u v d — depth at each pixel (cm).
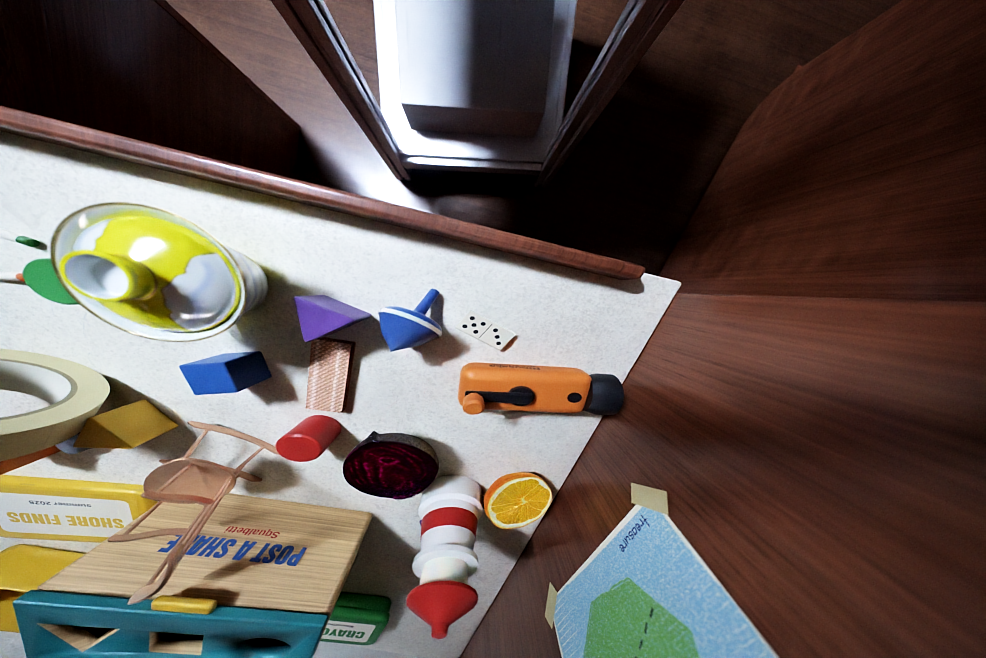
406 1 50.7
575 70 74.5
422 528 26.1
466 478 30.7
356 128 76.7
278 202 20.5
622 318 25.2
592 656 20.8
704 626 14.7
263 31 68.6
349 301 23.4
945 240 37.8
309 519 29.5
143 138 45.1
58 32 34.2
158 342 23.8
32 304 22.2
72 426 21.1
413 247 22.1
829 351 13.5
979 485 8.9
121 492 28.2
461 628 42.3
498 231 19.9
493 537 35.1
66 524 29.2
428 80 55.0
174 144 49.4
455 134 66.5
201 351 24.3
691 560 16.3
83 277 14.3
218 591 21.9
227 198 20.2
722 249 72.8
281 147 71.9
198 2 66.2
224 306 17.0
